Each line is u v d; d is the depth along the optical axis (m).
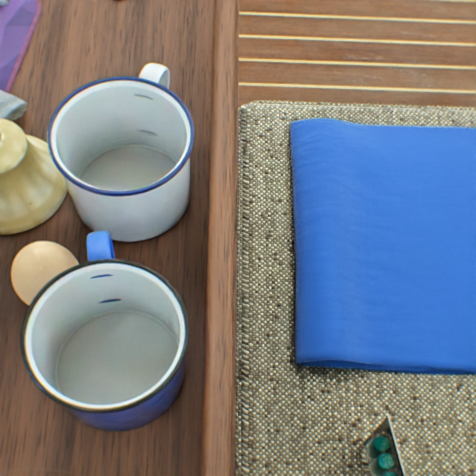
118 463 0.441
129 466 0.441
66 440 0.446
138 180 0.524
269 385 0.741
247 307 0.778
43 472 0.437
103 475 0.438
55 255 0.443
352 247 0.798
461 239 0.818
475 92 1.476
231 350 0.439
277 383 0.743
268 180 0.846
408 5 1.568
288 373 0.748
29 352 0.390
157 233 0.501
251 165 0.854
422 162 0.861
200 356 0.473
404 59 1.503
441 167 0.858
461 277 0.798
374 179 0.846
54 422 0.450
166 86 0.512
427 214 0.831
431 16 1.558
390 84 1.473
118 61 0.572
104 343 0.470
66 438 0.446
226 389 0.425
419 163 0.860
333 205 0.807
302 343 0.745
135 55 0.576
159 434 0.450
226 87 0.518
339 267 0.777
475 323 0.775
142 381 0.461
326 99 1.448
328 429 0.725
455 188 0.847
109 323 0.476
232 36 0.539
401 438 0.726
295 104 0.902
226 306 0.447
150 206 0.462
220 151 0.494
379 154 0.859
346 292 0.768
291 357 0.755
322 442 0.720
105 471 0.439
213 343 0.436
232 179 0.488
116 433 0.449
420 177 0.852
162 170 0.528
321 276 0.768
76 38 0.580
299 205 0.816
